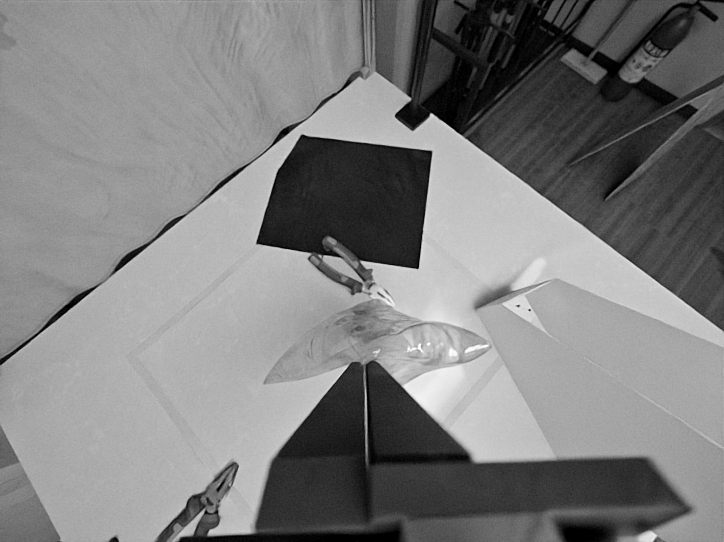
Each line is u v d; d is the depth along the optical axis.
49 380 0.471
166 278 0.513
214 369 0.467
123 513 0.416
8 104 0.284
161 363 0.473
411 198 0.539
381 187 0.548
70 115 0.323
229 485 0.411
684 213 1.319
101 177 0.400
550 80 1.554
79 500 0.423
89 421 0.452
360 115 0.597
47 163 0.345
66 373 0.473
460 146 0.568
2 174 0.318
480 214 0.527
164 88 0.377
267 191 0.555
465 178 0.548
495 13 1.065
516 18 1.227
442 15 1.100
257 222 0.537
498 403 0.440
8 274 0.395
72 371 0.474
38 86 0.290
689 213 1.318
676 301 0.473
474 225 0.521
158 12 0.315
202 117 0.440
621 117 1.474
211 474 0.426
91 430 0.448
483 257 0.504
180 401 0.456
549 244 0.507
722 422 0.257
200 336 0.483
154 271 0.517
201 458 0.432
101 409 0.456
